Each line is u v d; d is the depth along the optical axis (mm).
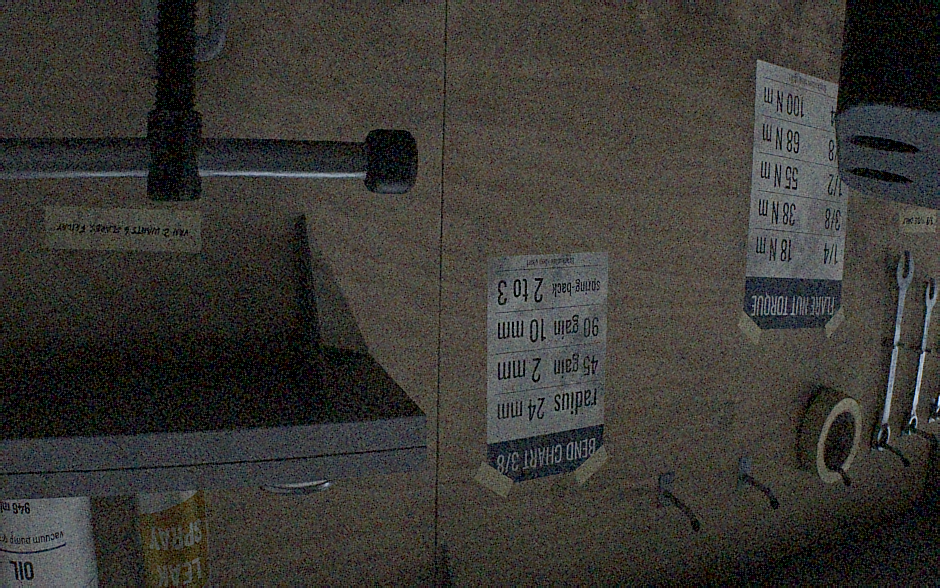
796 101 840
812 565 900
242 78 588
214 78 579
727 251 818
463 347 698
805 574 878
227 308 606
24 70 515
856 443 907
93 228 552
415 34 644
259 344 621
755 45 804
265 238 612
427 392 689
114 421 440
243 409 486
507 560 746
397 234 659
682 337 804
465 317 695
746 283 835
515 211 703
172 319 588
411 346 677
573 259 734
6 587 442
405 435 494
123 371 559
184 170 176
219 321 604
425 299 677
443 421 699
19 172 162
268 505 639
